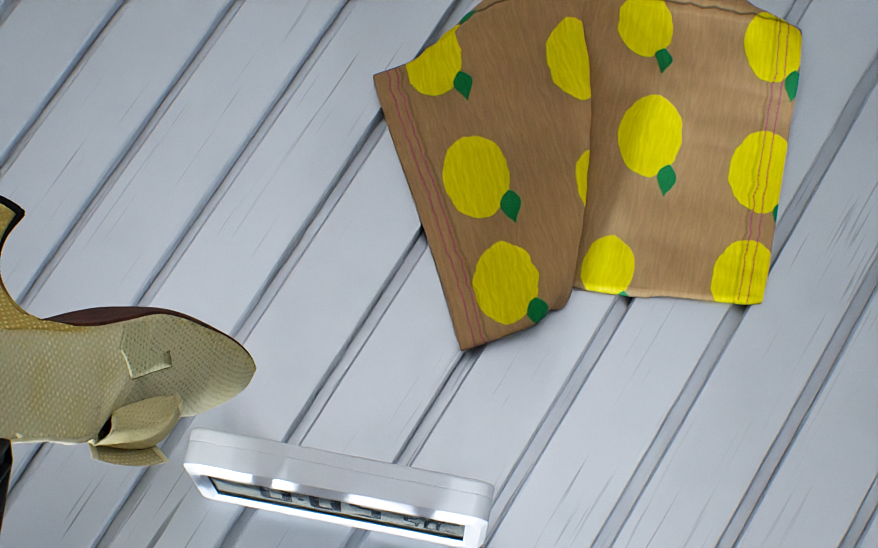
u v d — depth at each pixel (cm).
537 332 100.9
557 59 102.2
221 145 104.2
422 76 104.5
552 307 100.5
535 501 97.9
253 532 97.1
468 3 108.7
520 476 99.5
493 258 101.0
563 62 102.1
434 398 99.7
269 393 99.5
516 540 97.2
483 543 98.3
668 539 97.3
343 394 99.6
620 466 98.5
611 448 98.9
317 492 89.4
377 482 89.4
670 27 105.3
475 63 103.4
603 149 103.0
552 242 100.1
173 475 98.0
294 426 99.2
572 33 102.2
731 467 98.6
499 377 100.0
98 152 103.9
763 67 104.6
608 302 101.5
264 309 102.3
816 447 99.0
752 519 97.7
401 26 106.8
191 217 102.9
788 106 104.5
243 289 101.4
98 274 101.6
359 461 89.7
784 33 105.2
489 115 103.0
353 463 89.7
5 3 107.4
